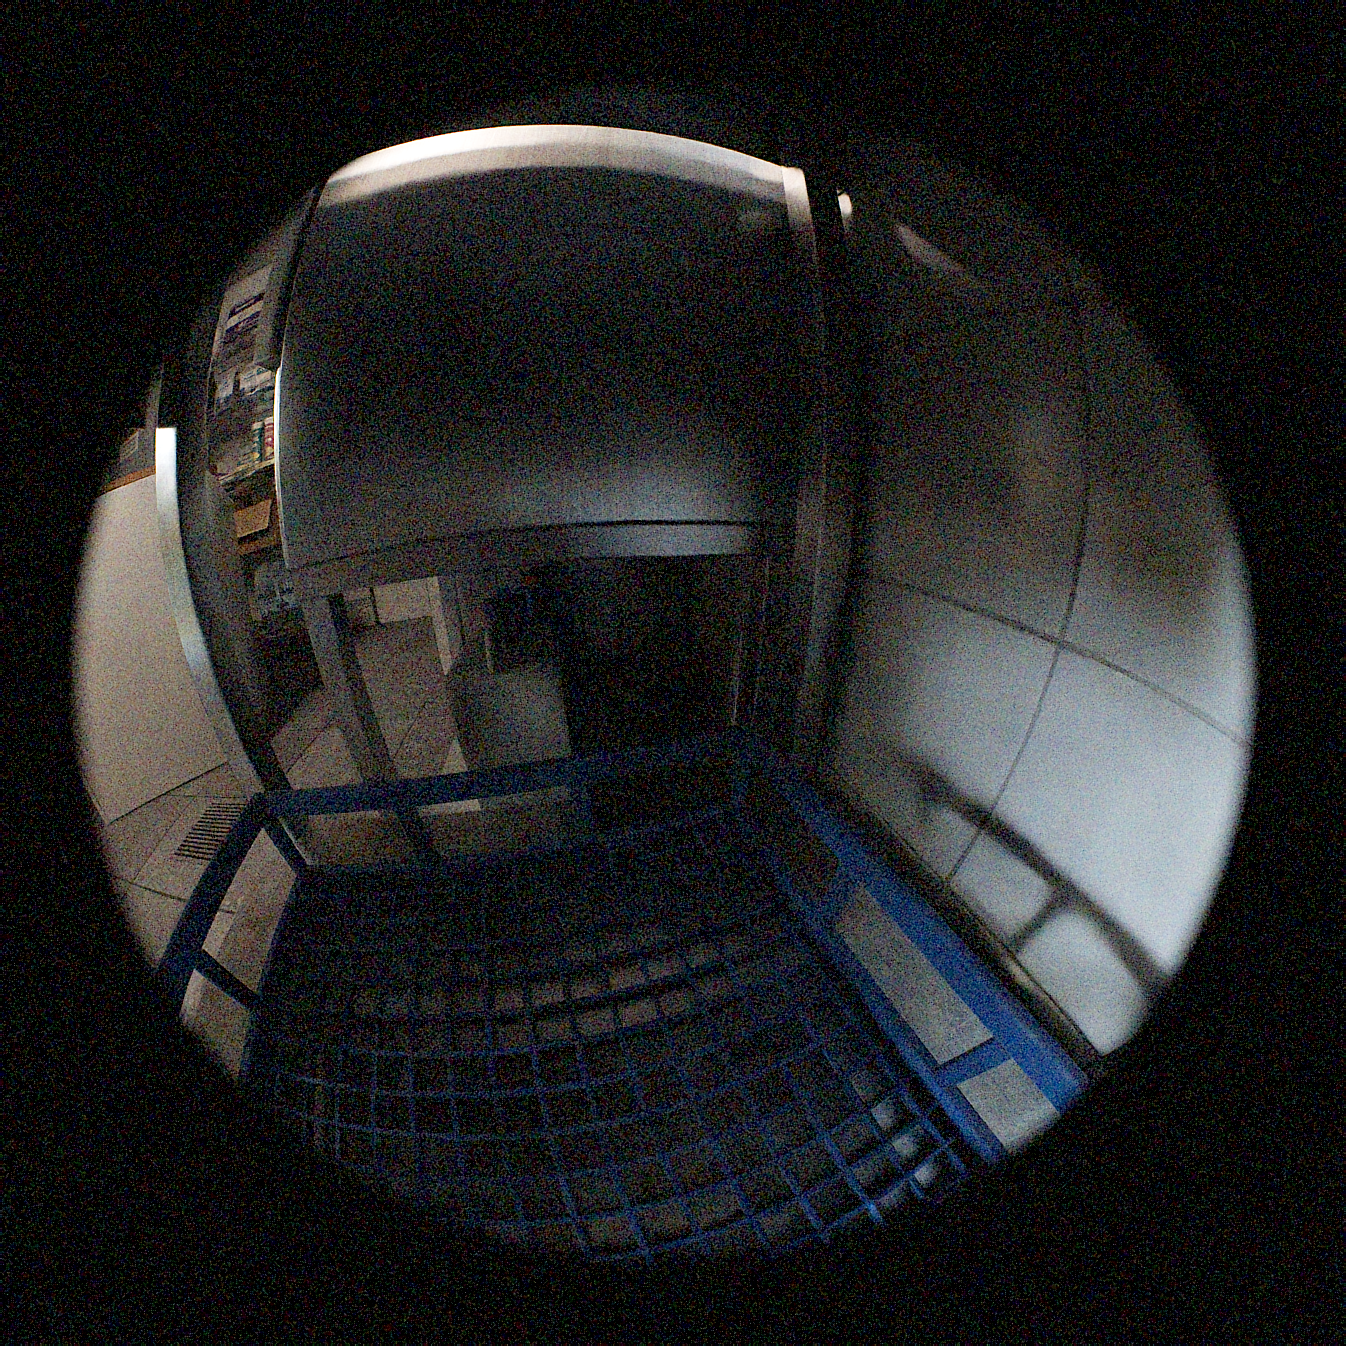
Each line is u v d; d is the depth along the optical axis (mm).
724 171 161
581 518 289
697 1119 105
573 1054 138
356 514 230
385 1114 76
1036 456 128
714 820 301
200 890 85
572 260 191
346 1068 88
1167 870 60
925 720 249
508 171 124
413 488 239
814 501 265
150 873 211
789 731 346
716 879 258
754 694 414
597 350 234
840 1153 71
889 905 141
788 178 141
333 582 242
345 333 160
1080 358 75
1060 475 118
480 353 210
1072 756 133
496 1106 97
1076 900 113
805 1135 89
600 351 235
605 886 252
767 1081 122
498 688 365
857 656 320
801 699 325
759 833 273
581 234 180
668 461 288
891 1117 86
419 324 182
